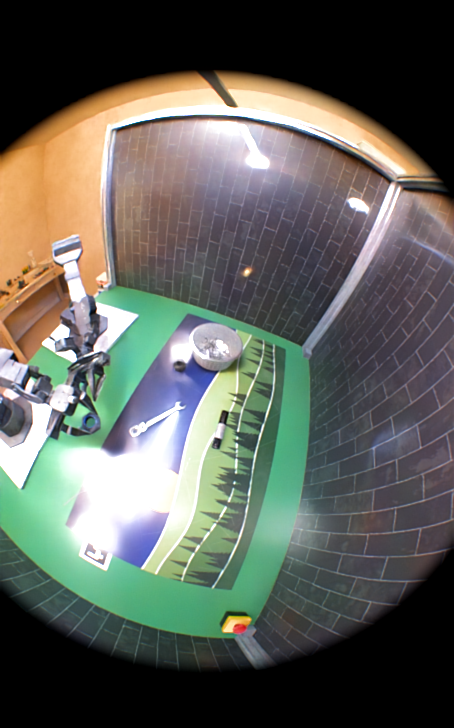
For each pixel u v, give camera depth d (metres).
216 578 0.304
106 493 0.412
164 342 0.787
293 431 0.638
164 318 0.879
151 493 0.444
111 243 0.775
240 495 0.480
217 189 0.484
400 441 0.226
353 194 0.303
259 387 0.728
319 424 0.593
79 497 0.378
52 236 1.332
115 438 0.517
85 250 1.472
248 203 0.503
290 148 0.258
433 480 0.102
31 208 0.810
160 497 0.442
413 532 0.080
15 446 0.374
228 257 0.716
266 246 0.624
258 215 0.532
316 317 0.782
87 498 0.385
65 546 0.263
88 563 0.254
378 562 0.100
